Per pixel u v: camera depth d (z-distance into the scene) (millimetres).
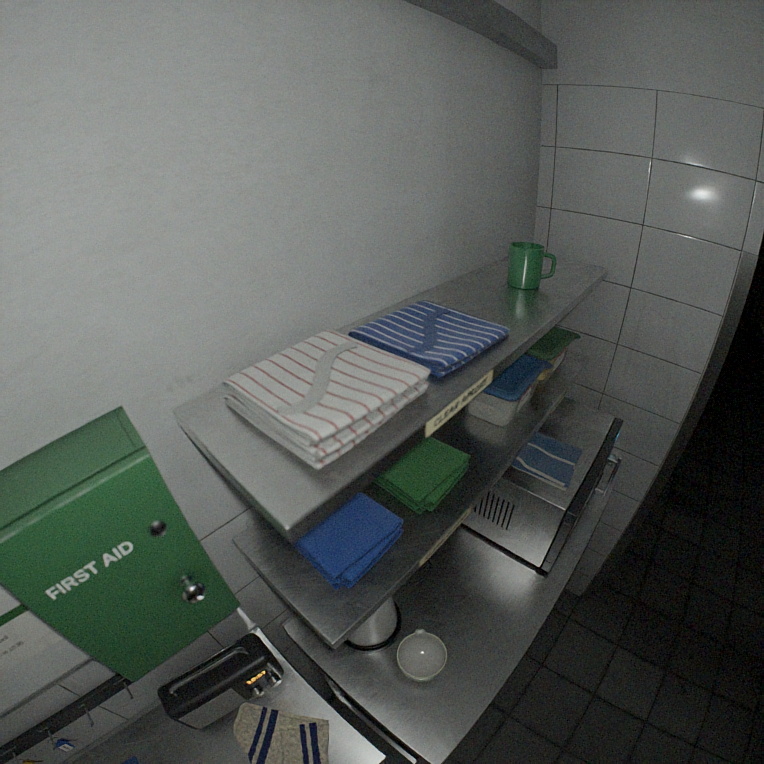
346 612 531
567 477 942
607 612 1623
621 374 1170
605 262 1054
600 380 1236
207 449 418
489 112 773
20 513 274
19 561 262
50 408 361
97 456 347
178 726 607
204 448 426
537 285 819
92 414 405
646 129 781
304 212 538
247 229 482
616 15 650
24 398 333
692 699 1119
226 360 533
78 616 325
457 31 597
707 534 1883
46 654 392
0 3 150
